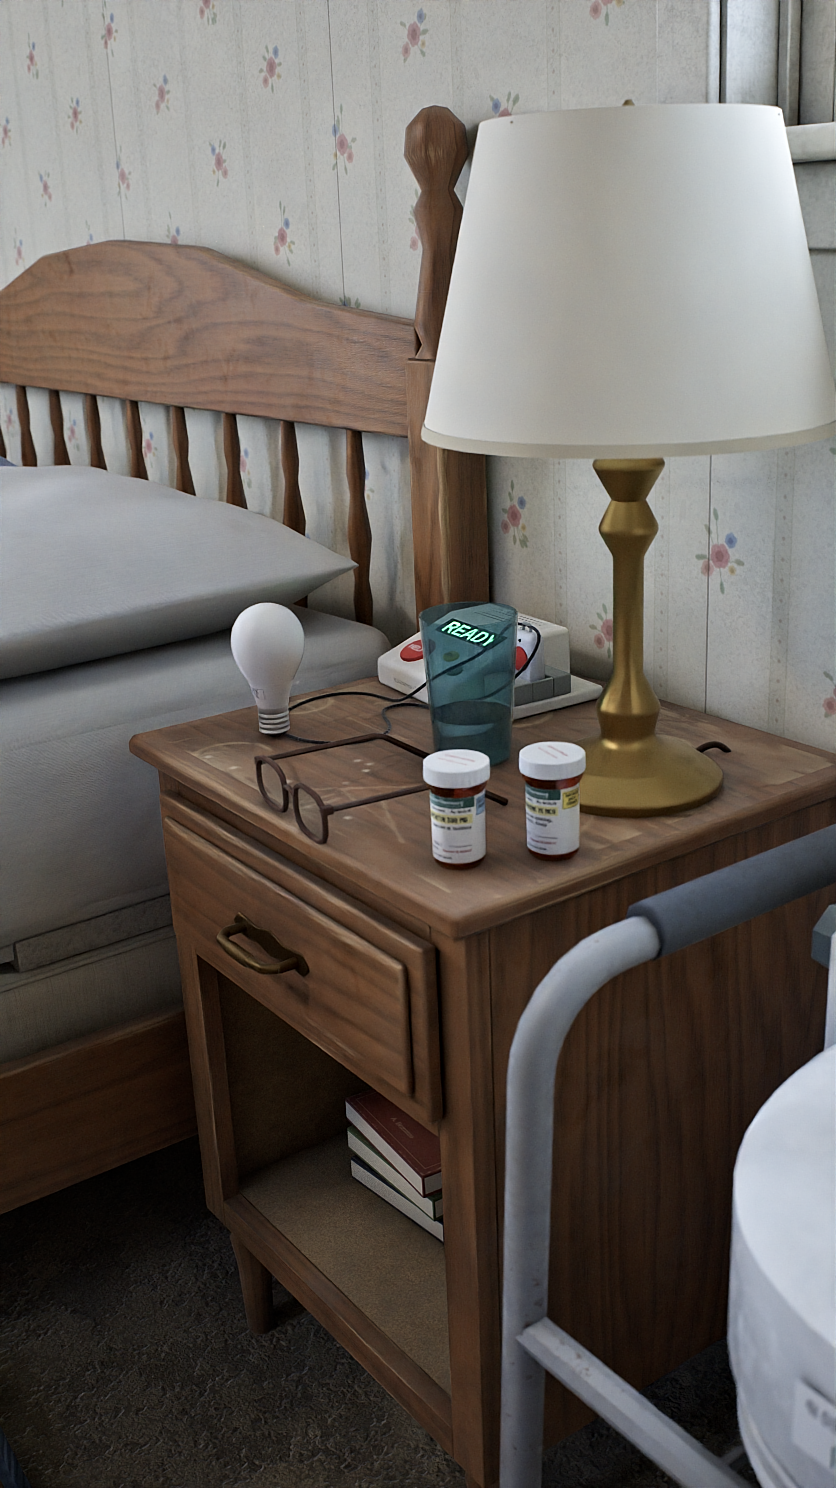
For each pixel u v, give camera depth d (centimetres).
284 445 162.7
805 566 111.7
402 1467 125.0
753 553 115.7
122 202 190.6
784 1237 64.2
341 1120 143.8
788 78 109.2
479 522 140.7
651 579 125.9
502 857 95.4
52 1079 129.8
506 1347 82.2
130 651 139.3
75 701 127.9
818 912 111.9
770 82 109.7
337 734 120.5
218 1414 131.6
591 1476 123.2
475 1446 104.8
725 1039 108.8
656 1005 103.0
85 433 217.1
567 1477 123.2
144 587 132.8
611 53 115.6
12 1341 141.6
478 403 90.1
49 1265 152.3
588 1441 126.9
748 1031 110.3
